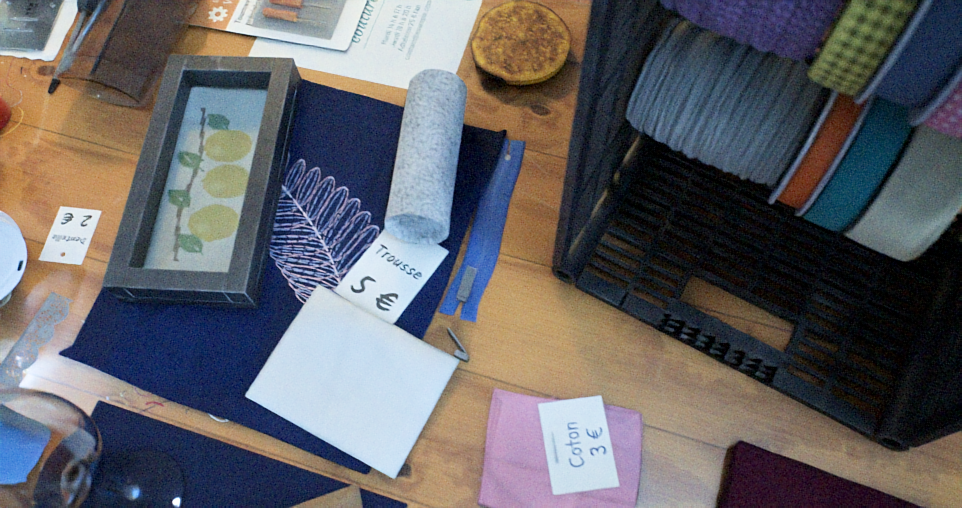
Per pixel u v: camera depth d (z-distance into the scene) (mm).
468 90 723
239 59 699
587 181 532
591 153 498
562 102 712
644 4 418
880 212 447
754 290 624
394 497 569
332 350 607
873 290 611
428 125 639
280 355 612
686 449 573
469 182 675
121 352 624
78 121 729
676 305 613
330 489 573
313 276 644
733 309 618
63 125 728
